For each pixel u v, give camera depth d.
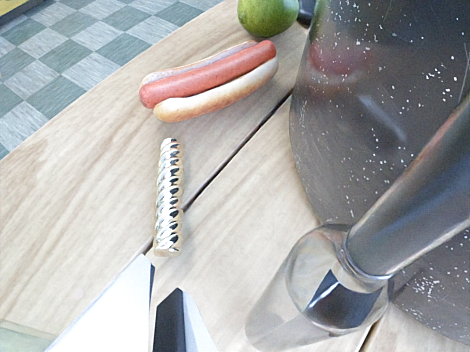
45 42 1.693
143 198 0.231
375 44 0.122
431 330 0.192
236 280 0.205
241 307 0.196
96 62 1.609
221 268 0.209
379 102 0.130
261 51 0.271
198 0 1.980
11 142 1.314
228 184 0.242
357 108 0.145
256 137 0.267
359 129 0.149
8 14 1.733
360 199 0.166
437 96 0.102
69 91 1.489
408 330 0.192
